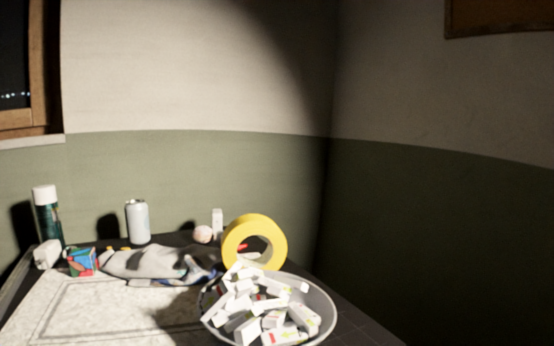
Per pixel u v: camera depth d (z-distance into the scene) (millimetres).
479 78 502
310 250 1261
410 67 674
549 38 318
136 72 709
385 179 855
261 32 800
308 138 1033
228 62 803
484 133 529
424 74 640
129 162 804
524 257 481
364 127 896
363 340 400
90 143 734
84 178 764
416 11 593
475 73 507
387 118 799
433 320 740
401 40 672
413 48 645
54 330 385
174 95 780
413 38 634
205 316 360
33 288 492
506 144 484
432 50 594
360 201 976
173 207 919
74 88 656
